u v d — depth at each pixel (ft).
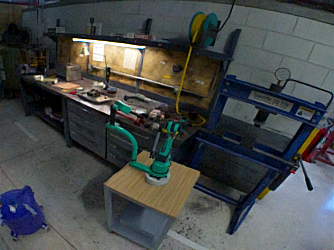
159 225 4.085
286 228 5.126
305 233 4.927
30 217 3.341
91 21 6.819
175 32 5.462
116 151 5.693
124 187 3.052
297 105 3.384
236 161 6.296
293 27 3.754
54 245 3.578
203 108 6.026
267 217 5.559
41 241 3.569
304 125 3.750
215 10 4.546
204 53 4.481
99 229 4.335
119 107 3.028
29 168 5.758
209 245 4.389
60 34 7.110
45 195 4.918
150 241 3.895
